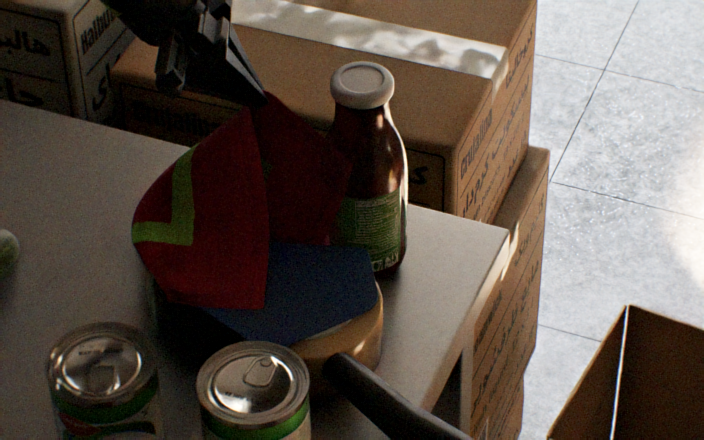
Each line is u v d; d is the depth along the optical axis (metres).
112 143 1.511
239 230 1.323
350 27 1.645
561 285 2.596
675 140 2.833
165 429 1.275
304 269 1.316
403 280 1.384
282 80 1.589
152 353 1.182
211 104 1.582
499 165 1.692
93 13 1.634
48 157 1.499
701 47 3.012
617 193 2.742
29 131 1.525
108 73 1.691
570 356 2.491
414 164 1.541
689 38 3.031
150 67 1.605
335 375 1.255
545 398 2.434
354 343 1.268
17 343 1.340
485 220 1.692
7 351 1.334
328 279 1.308
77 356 1.182
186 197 1.333
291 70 1.599
